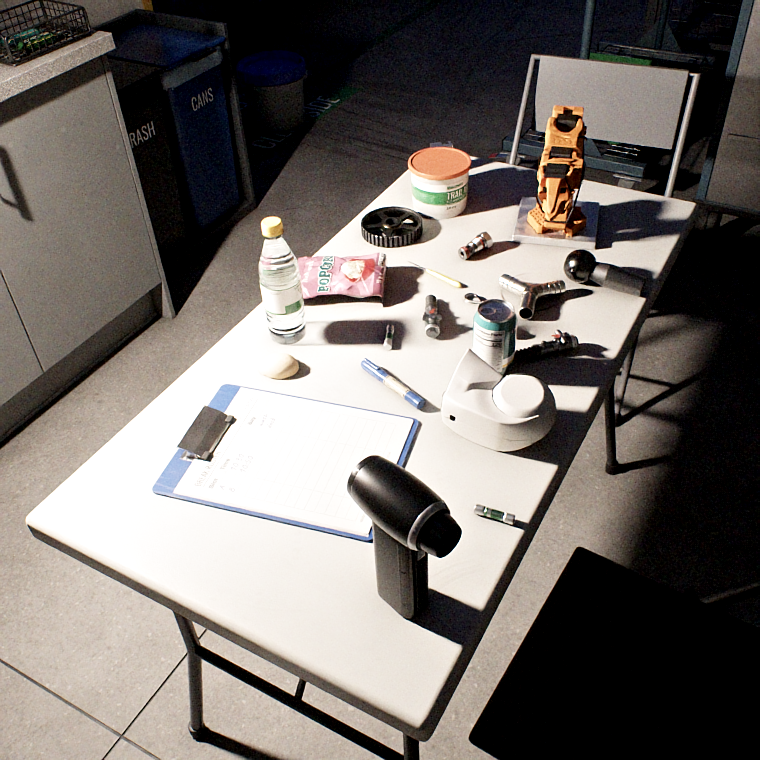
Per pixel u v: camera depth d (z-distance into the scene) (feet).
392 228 5.114
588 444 7.045
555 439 3.763
